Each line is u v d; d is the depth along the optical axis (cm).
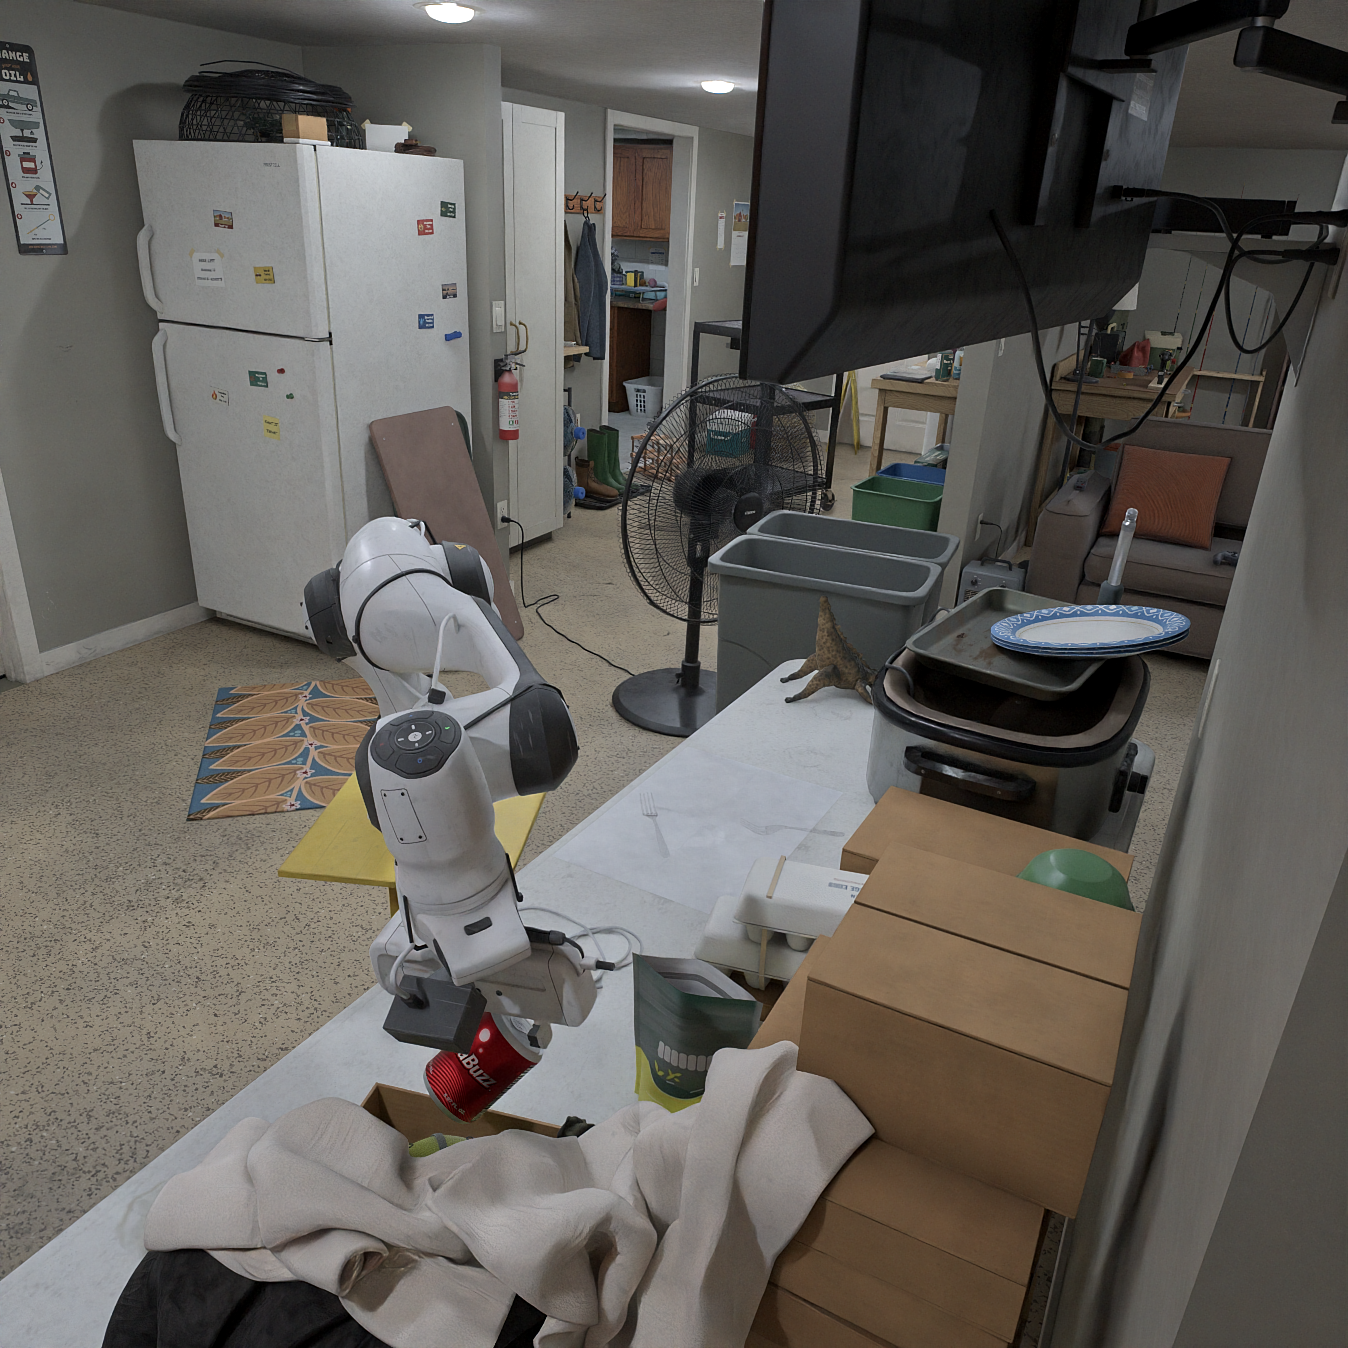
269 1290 73.4
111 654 397.0
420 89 396.0
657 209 857.9
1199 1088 60.2
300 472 370.3
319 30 370.2
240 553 398.9
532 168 470.3
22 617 363.9
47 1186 186.3
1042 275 105.9
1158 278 696.3
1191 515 433.0
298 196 330.7
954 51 74.6
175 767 322.3
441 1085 92.9
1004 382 449.7
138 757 326.8
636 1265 77.9
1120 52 101.9
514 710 89.4
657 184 850.9
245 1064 214.4
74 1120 199.6
